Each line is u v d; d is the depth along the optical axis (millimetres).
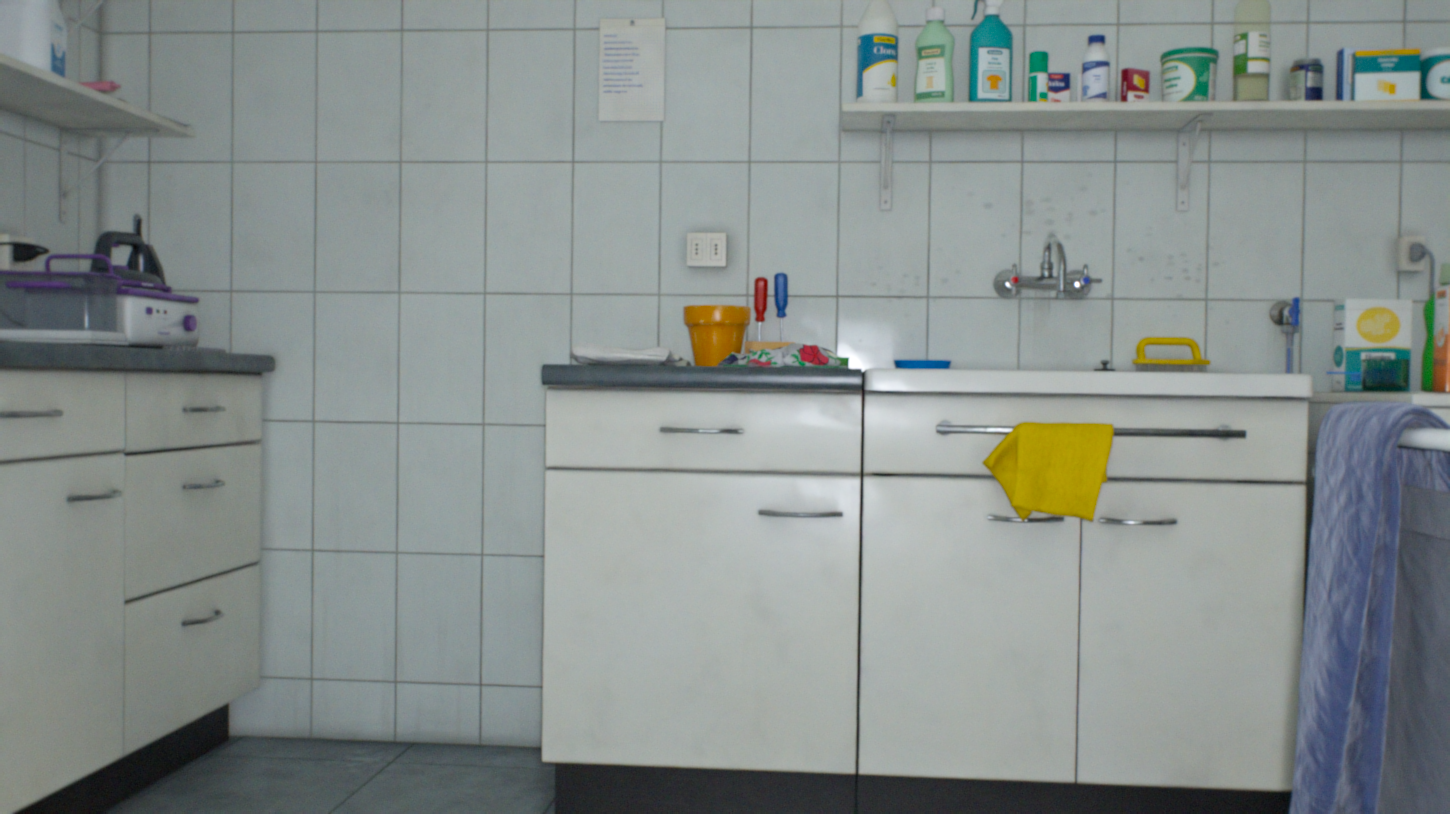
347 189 3093
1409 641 1087
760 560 2480
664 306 3033
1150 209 2935
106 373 2434
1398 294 2894
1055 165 2951
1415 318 2890
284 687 3128
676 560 2494
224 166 3117
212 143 3119
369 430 3098
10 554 2162
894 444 2454
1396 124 2823
